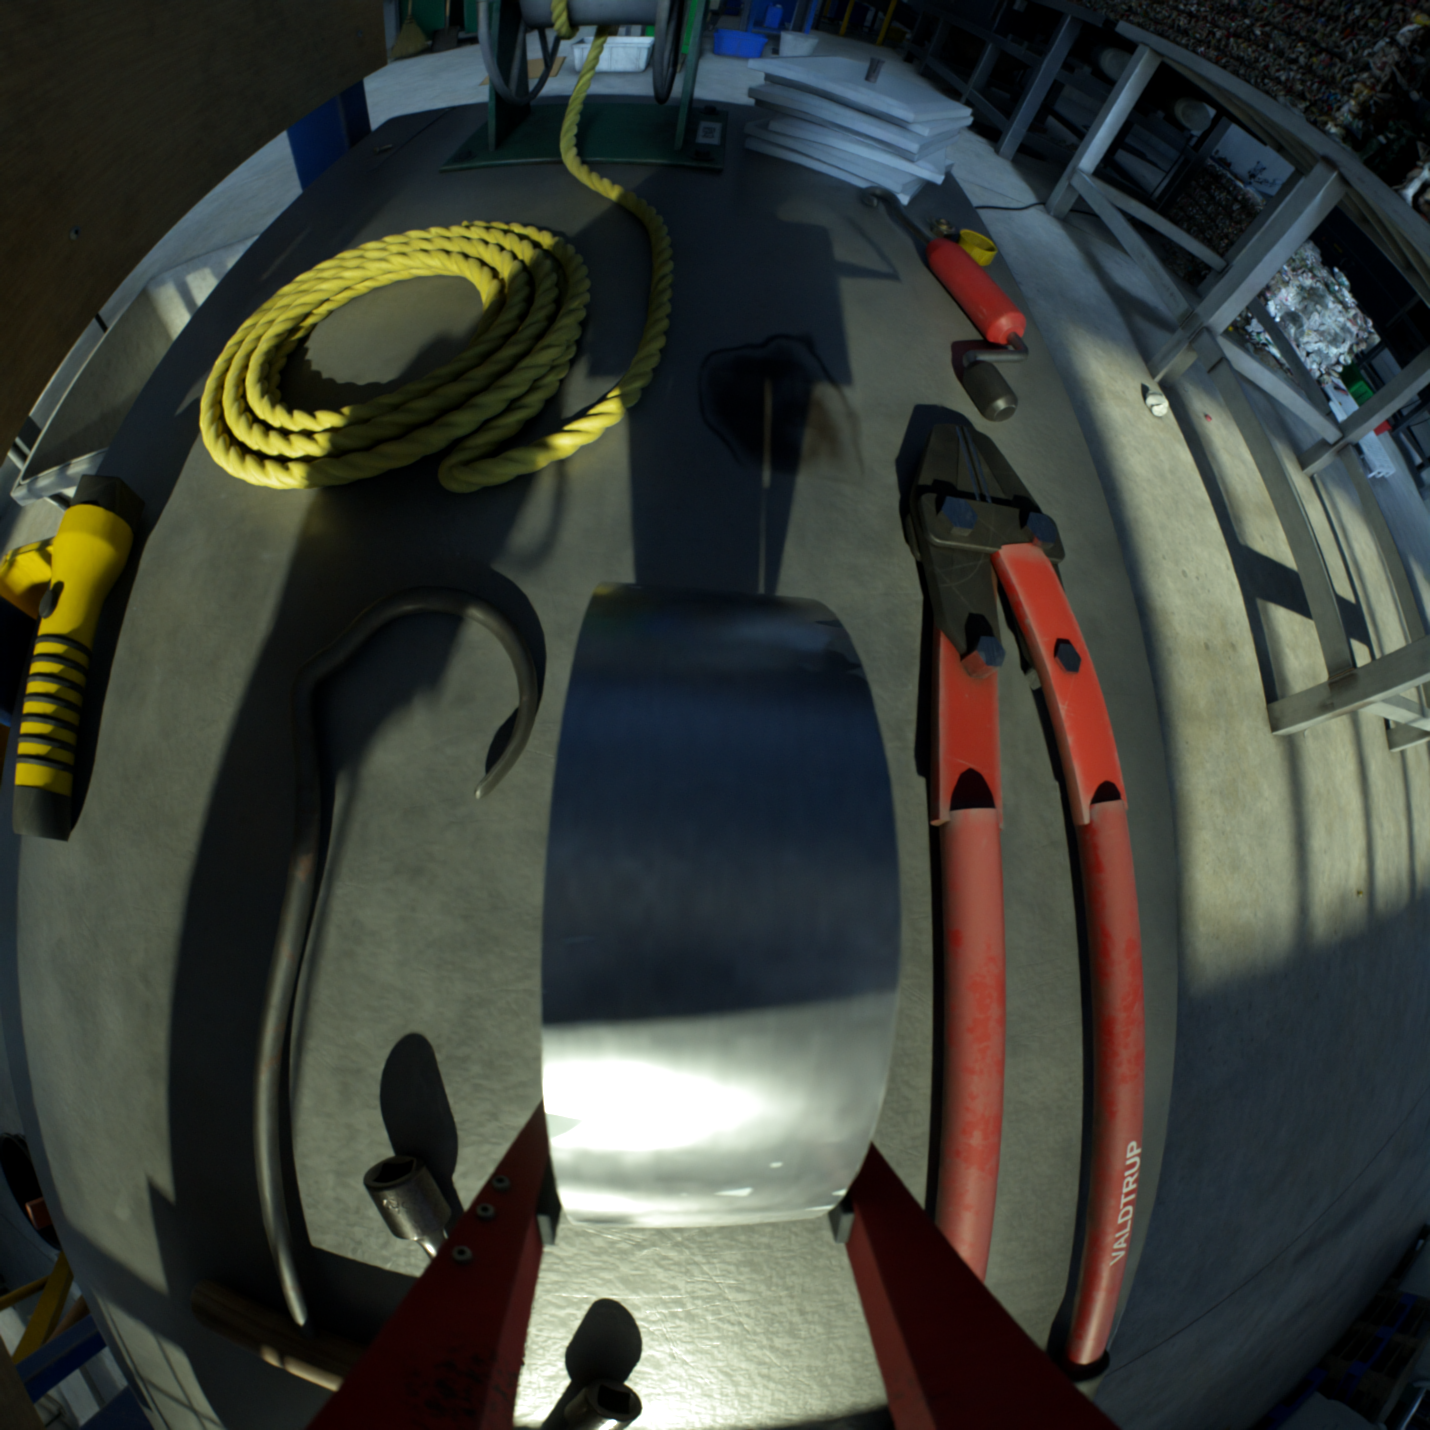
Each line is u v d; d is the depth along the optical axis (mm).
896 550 244
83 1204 94
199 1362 80
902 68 3036
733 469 242
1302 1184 997
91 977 140
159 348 432
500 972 178
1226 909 1186
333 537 207
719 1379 143
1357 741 1490
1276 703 1351
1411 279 695
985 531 227
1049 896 214
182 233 1346
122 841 159
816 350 272
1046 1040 199
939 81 3064
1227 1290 868
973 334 302
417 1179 138
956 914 187
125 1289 82
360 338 237
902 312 296
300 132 273
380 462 198
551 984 59
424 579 208
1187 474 1611
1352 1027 1177
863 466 254
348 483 214
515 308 224
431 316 246
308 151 304
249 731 182
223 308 234
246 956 162
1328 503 1939
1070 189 1938
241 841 172
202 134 121
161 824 166
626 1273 155
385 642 200
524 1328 51
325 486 211
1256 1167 1004
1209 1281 882
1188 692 1331
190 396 214
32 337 89
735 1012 62
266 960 163
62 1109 111
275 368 215
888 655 229
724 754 71
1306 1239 927
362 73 232
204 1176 130
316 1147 148
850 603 233
